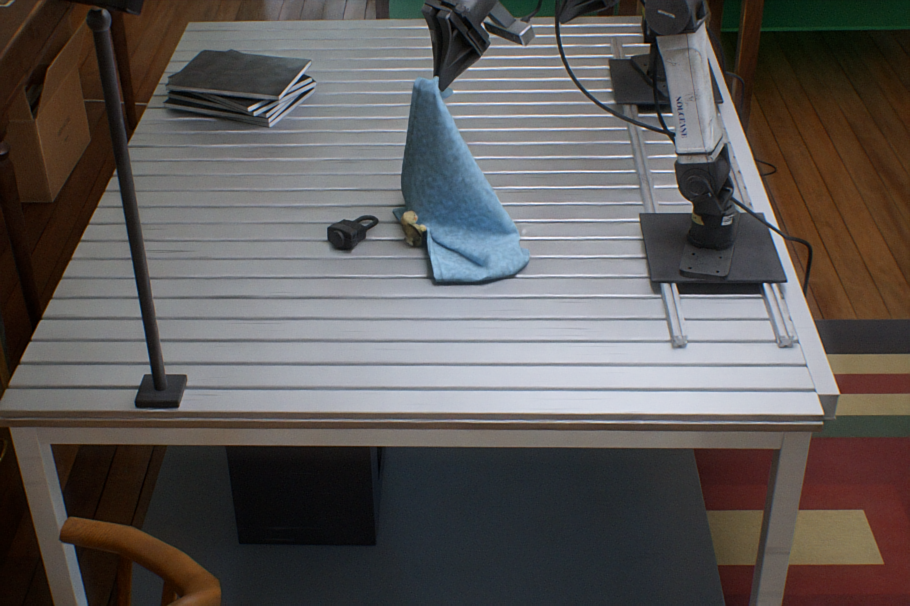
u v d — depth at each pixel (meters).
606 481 2.375
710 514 2.619
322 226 2.122
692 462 2.411
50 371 1.815
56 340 1.884
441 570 2.204
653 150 2.305
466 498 2.350
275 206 2.190
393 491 2.372
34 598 2.498
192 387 1.778
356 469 2.164
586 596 2.144
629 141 2.337
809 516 2.605
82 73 4.580
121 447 2.865
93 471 2.801
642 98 2.422
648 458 2.424
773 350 1.798
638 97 2.426
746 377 1.750
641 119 2.409
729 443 1.721
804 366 1.775
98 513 2.691
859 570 2.479
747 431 1.697
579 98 2.493
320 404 1.732
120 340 1.879
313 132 2.418
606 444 1.733
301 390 1.759
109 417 1.744
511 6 4.336
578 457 2.433
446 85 1.934
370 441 1.751
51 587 1.934
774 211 3.621
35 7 3.060
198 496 2.379
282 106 2.465
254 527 2.247
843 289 3.286
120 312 1.932
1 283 3.445
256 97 2.415
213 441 1.765
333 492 2.194
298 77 2.480
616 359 1.793
